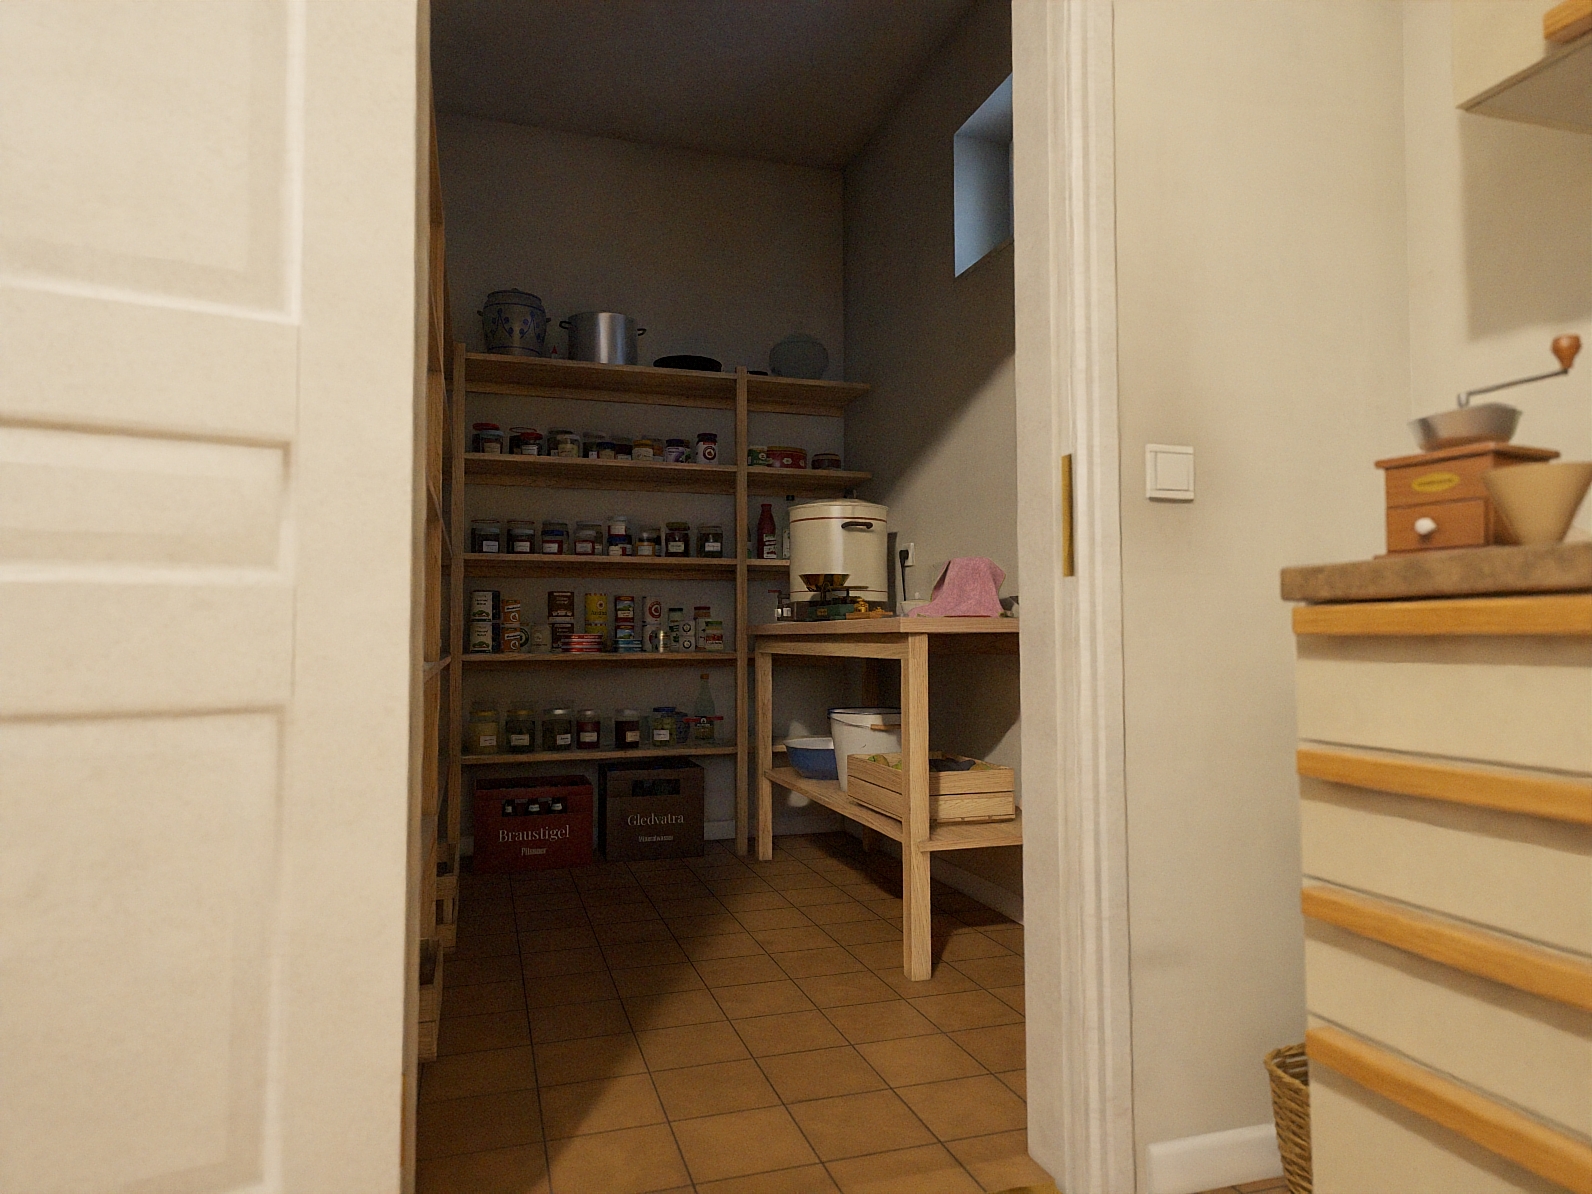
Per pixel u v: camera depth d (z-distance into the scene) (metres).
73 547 0.984
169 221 1.032
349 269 1.108
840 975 2.392
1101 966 1.435
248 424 1.054
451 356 3.473
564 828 3.519
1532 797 0.858
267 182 1.081
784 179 4.239
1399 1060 1.009
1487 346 1.552
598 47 3.411
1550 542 0.917
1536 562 0.866
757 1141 1.609
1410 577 0.981
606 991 2.291
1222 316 1.566
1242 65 1.599
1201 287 1.557
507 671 3.812
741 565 3.754
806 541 3.400
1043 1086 1.526
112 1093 0.979
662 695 3.985
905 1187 1.475
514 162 3.906
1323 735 1.103
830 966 2.457
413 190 1.145
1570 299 1.438
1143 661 1.495
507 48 3.417
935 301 3.421
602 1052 1.956
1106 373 1.479
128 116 1.019
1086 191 1.486
